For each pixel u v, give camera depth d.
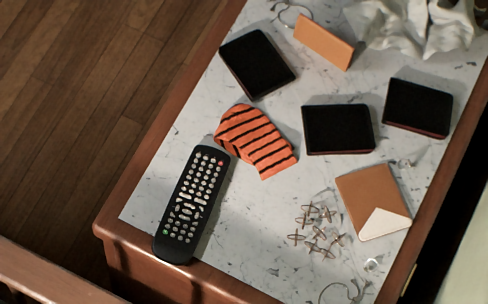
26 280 1.290
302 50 1.507
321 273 1.410
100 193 2.011
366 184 1.439
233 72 1.480
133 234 1.428
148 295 1.678
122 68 2.088
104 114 2.058
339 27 1.518
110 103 2.065
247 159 1.451
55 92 2.073
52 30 2.114
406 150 1.462
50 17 2.123
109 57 2.095
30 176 2.021
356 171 1.446
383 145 1.464
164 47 2.102
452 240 1.612
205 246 1.420
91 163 2.029
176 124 1.472
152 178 1.448
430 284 1.620
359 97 1.485
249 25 1.518
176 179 1.448
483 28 1.525
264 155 1.443
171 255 1.400
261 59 1.486
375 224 1.421
